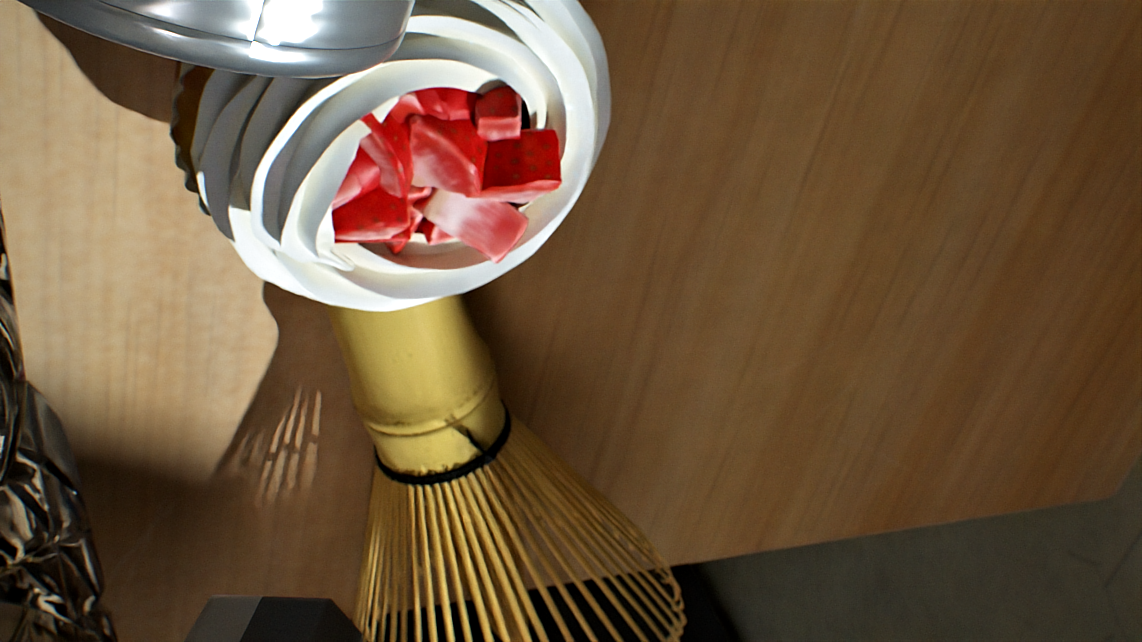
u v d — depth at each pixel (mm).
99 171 275
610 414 369
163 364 310
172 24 141
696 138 319
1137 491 480
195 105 238
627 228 330
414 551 312
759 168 331
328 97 224
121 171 277
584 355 352
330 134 223
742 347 370
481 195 240
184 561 351
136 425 319
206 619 94
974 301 389
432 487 307
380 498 317
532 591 693
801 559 656
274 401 328
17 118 263
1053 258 388
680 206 331
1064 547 511
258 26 143
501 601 337
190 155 244
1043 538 519
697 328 359
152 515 338
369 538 326
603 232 328
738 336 366
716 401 380
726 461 398
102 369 306
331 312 290
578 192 259
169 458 328
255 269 247
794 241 351
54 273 287
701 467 396
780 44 310
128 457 324
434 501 315
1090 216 382
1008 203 368
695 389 374
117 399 312
